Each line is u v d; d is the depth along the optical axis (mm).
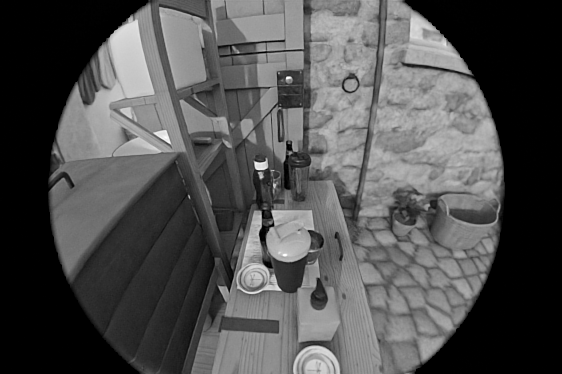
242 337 443
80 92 1491
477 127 1041
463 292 906
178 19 483
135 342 309
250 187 1249
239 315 487
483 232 1021
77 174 437
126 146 768
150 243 386
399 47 850
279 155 1091
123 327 289
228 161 1000
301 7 680
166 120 486
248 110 968
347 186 1347
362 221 1419
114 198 338
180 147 529
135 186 368
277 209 819
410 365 682
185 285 513
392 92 991
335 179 1312
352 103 1030
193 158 576
